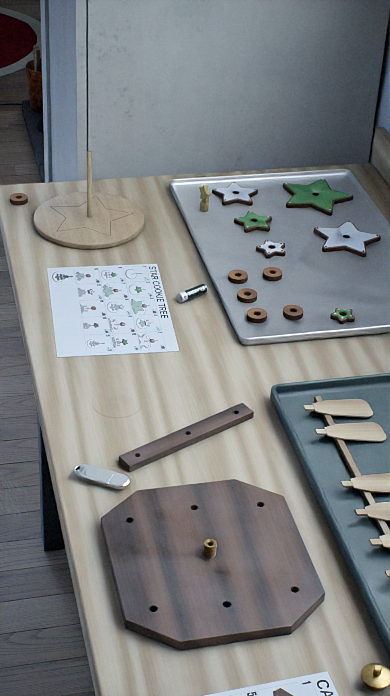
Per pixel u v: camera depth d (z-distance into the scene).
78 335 1.749
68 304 1.815
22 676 2.257
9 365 3.057
